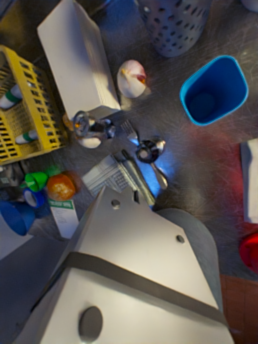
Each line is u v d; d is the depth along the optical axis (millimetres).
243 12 185
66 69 235
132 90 239
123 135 318
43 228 649
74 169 424
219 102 211
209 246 218
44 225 634
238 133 231
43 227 646
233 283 1332
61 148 416
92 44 230
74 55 221
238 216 277
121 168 327
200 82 185
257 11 179
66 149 409
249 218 267
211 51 211
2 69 317
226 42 201
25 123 444
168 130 275
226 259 320
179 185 305
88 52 219
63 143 374
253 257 266
